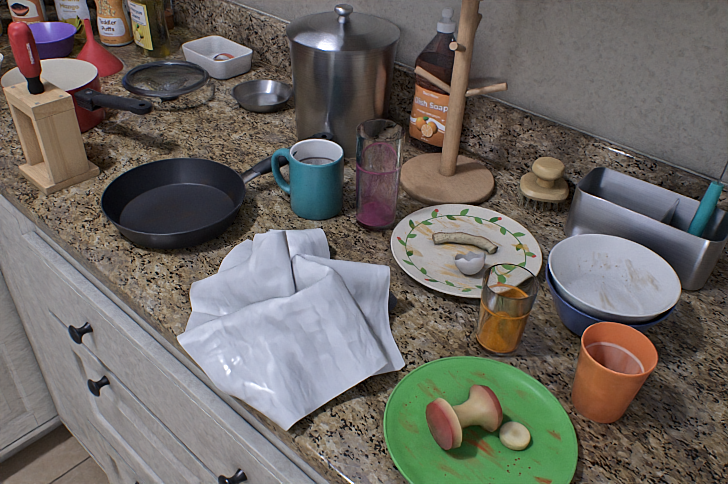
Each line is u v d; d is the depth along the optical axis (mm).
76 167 998
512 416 674
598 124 973
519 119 1041
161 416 895
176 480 1003
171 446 933
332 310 685
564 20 939
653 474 634
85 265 886
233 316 695
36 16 1466
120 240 901
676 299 721
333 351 684
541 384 698
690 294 853
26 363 1469
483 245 895
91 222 932
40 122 924
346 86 1018
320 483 672
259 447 709
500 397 694
